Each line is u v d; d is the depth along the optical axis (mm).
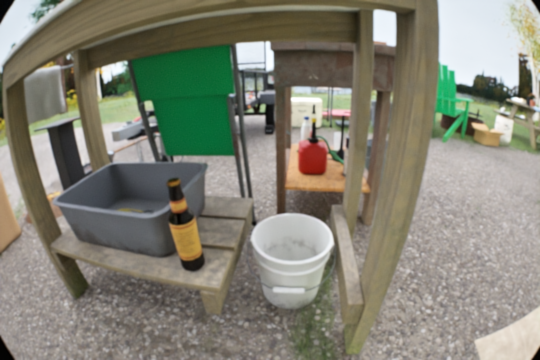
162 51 684
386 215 407
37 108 572
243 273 889
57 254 590
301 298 705
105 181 812
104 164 890
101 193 787
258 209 1321
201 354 575
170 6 279
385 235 404
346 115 3736
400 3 245
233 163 1982
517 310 509
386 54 778
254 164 1950
